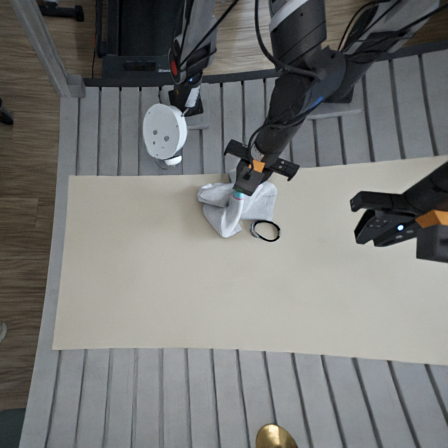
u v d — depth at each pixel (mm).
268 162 497
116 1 1708
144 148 733
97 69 1720
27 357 1314
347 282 625
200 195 646
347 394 574
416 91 735
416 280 623
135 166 720
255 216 657
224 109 752
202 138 738
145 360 596
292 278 630
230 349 597
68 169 723
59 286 644
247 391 577
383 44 606
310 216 666
